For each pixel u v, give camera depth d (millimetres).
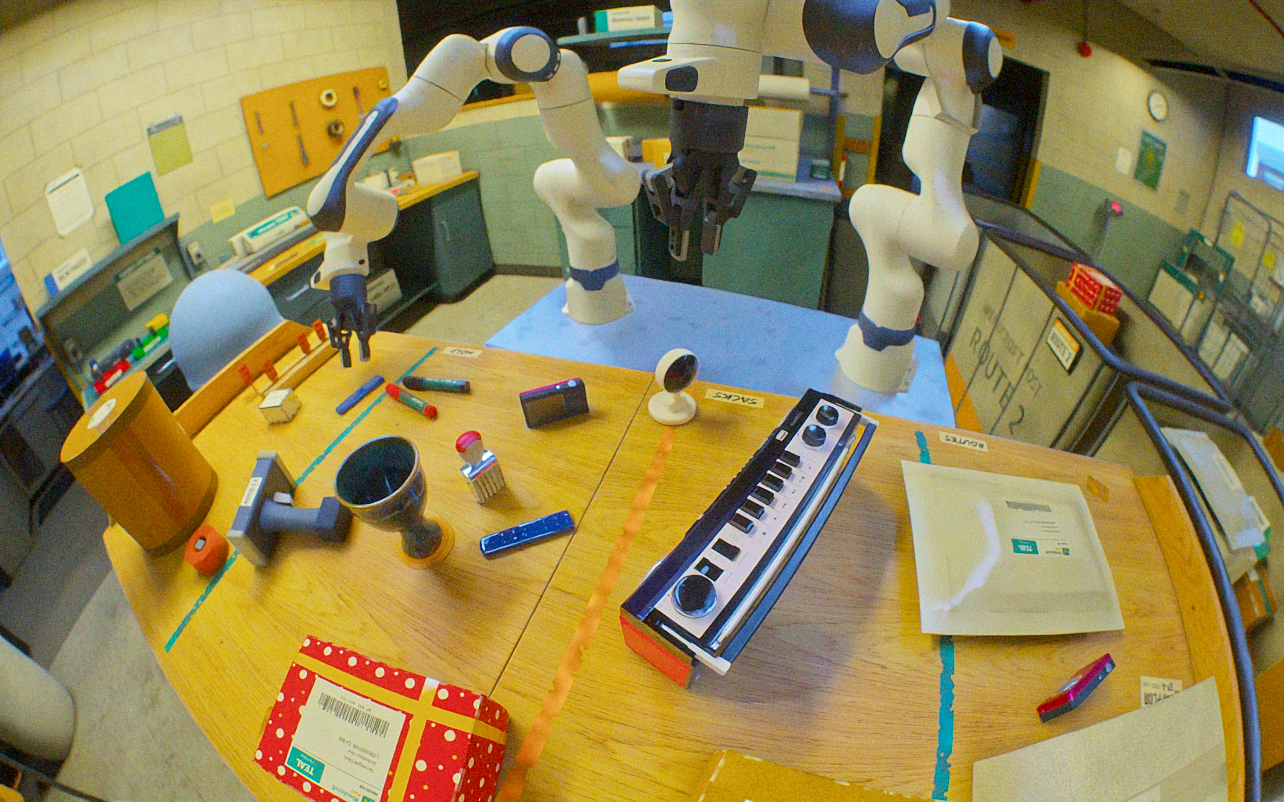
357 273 700
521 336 1024
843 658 350
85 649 753
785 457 411
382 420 666
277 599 407
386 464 444
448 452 603
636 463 570
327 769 208
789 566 332
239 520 413
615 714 333
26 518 1089
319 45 1686
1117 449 551
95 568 1116
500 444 611
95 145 706
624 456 581
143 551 427
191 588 395
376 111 533
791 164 1630
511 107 2330
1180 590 245
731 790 213
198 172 1344
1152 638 232
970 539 370
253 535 421
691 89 300
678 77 290
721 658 279
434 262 2714
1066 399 786
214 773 641
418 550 453
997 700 272
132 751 536
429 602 423
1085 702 225
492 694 347
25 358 1373
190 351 955
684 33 283
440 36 5596
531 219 2854
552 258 3015
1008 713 257
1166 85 1180
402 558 462
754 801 205
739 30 271
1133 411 512
